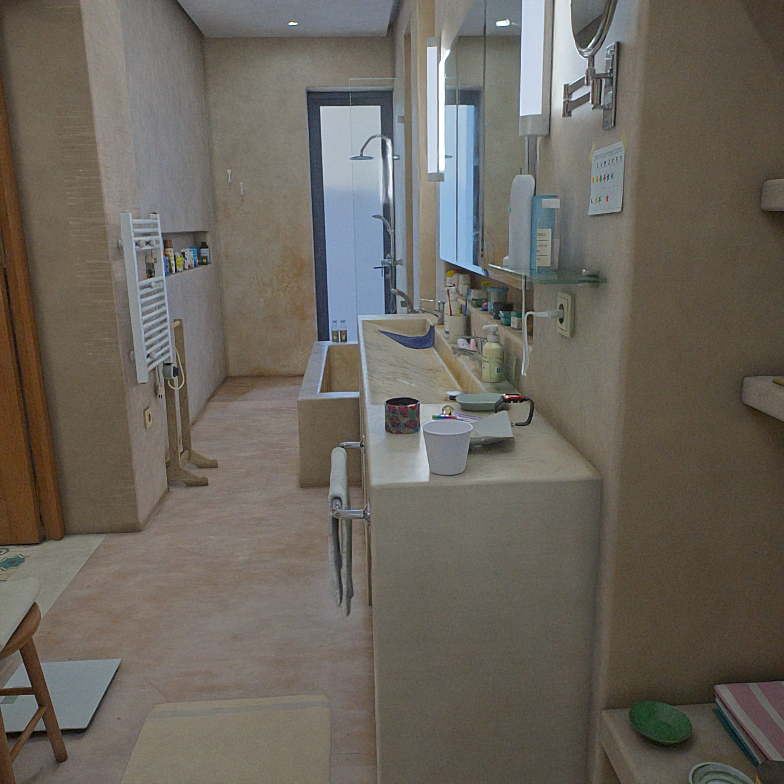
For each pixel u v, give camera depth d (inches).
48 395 114.66
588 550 48.62
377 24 200.46
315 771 66.87
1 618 59.06
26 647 64.68
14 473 113.83
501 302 86.06
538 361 62.80
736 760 44.24
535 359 63.82
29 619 61.90
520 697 51.08
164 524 124.01
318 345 194.82
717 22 39.25
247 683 80.52
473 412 63.62
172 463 140.71
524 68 56.13
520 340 70.84
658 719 47.63
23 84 103.69
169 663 84.50
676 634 48.31
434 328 113.94
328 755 69.22
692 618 48.09
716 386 44.27
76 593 101.16
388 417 57.77
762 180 41.43
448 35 110.30
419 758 51.81
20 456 113.23
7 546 116.65
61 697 77.19
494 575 48.66
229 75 215.63
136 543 116.78
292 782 65.61
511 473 48.12
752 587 47.79
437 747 51.67
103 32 110.08
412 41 156.34
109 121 111.52
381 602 48.65
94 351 113.42
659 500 45.88
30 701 76.64
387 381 81.19
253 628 91.47
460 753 51.91
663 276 42.43
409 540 47.68
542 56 55.62
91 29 104.88
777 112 40.57
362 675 81.52
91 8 105.17
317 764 67.71
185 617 94.37
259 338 235.03
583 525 48.15
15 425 112.00
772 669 49.42
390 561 47.96
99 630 91.74
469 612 49.22
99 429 116.46
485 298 100.75
